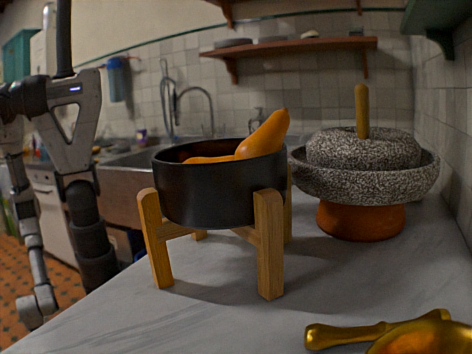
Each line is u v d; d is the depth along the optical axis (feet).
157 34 5.952
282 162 1.395
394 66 4.164
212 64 5.577
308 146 1.913
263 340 1.071
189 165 1.236
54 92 2.300
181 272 1.625
